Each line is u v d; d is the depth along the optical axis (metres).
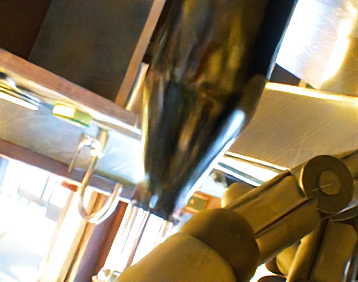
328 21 0.450
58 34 2.019
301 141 0.424
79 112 1.826
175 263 0.174
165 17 2.394
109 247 3.661
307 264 0.192
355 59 0.460
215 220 0.184
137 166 2.426
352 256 0.208
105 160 2.335
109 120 1.788
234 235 0.182
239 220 0.186
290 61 0.580
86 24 1.938
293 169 0.204
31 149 2.152
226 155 0.472
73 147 2.247
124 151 2.379
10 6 2.030
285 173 0.203
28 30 2.079
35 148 2.160
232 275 0.178
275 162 0.432
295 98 0.437
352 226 0.216
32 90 1.769
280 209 0.193
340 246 0.206
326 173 0.198
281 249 0.192
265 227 0.188
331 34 0.473
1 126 2.074
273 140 0.439
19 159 1.998
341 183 0.199
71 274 3.609
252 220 0.189
